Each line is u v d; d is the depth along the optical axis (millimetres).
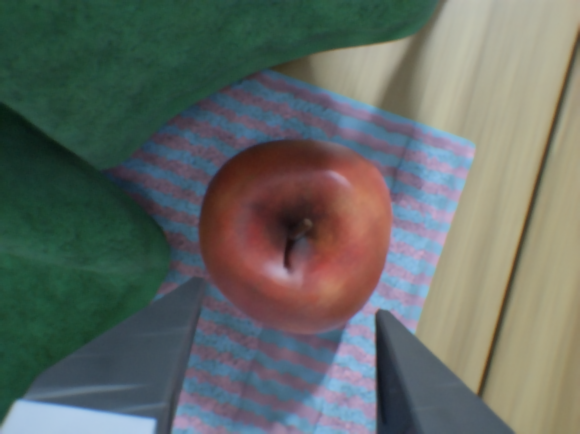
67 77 122
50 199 148
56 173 157
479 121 220
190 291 135
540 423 212
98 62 131
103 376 98
